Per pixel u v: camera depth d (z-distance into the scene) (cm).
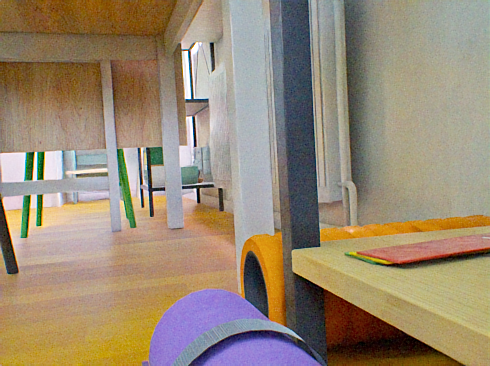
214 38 233.1
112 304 83.9
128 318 75.5
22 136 177.9
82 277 107.4
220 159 205.4
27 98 178.1
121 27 168.8
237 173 80.4
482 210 77.1
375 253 39.1
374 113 105.0
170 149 180.6
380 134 103.2
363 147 110.3
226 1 80.2
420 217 92.0
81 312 80.5
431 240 48.0
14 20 156.7
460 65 79.7
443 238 48.8
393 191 100.0
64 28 167.1
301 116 46.7
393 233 59.6
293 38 46.3
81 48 174.6
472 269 35.4
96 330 70.9
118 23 164.2
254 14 79.6
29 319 78.7
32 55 170.6
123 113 186.6
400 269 36.4
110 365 57.9
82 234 183.4
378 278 34.0
